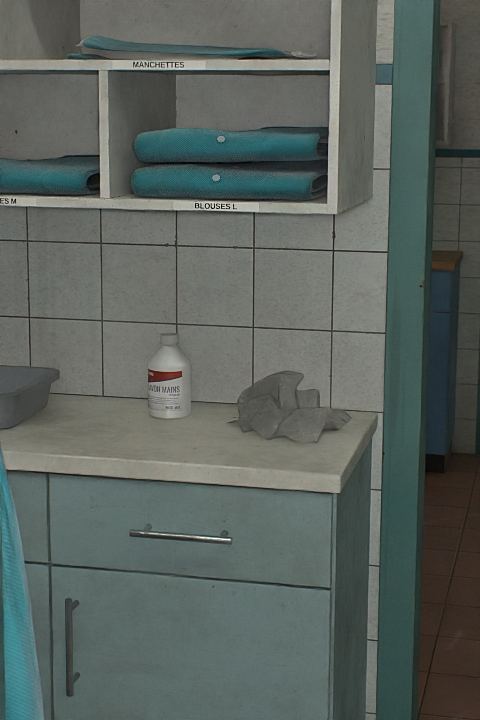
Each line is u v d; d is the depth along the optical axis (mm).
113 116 2173
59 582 2280
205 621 2231
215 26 2476
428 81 2408
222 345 2589
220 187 2136
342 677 2318
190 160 2160
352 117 2192
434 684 3496
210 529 2200
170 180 2154
